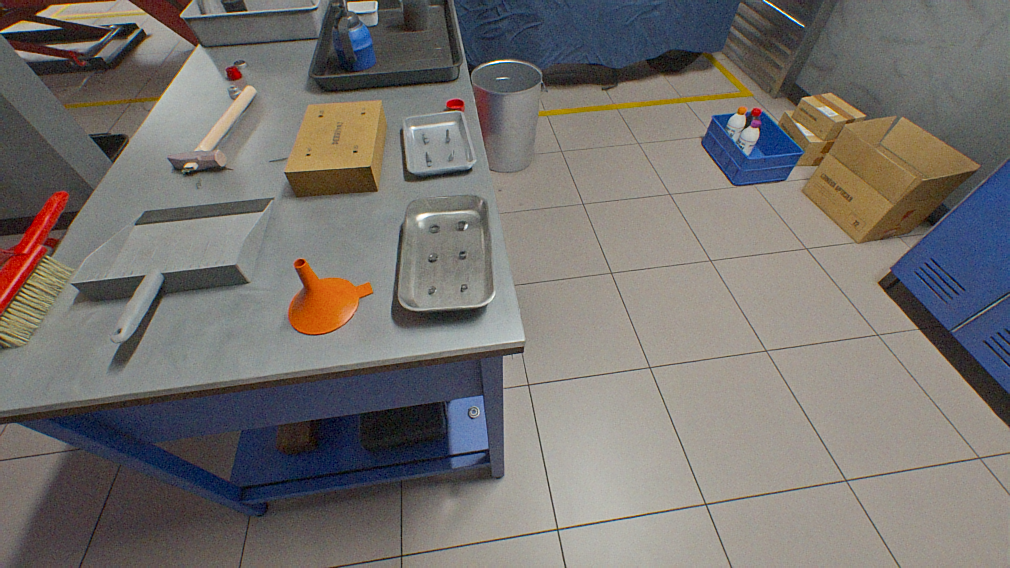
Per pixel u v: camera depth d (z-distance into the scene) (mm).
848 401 1445
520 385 1506
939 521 1217
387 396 828
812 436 1374
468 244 721
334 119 894
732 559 1170
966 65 1761
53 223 707
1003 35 1635
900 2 1980
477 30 2450
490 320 639
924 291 1558
